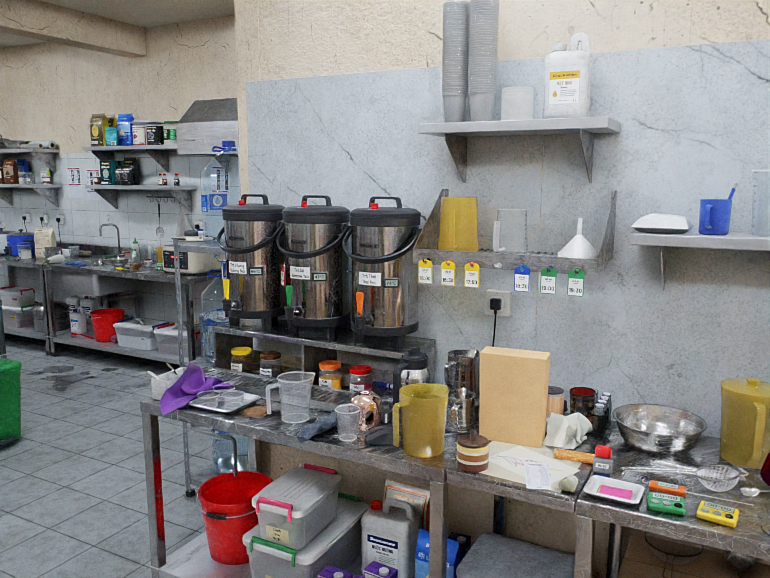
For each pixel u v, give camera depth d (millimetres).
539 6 2064
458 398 2082
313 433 1946
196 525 2997
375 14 2330
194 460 3687
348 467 2673
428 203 2334
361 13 2356
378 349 2230
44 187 6356
